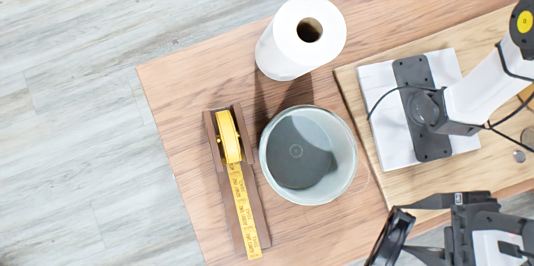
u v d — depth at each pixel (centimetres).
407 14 90.7
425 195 81.7
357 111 85.4
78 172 163.3
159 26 173.9
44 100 169.2
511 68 54.6
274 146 85.8
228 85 88.7
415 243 154.3
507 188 82.8
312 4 68.1
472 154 82.9
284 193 73.0
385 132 82.8
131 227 158.7
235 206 82.8
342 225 82.6
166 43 172.4
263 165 74.5
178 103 88.3
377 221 82.5
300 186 84.1
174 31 173.3
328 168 84.6
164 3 175.8
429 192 81.8
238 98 88.1
